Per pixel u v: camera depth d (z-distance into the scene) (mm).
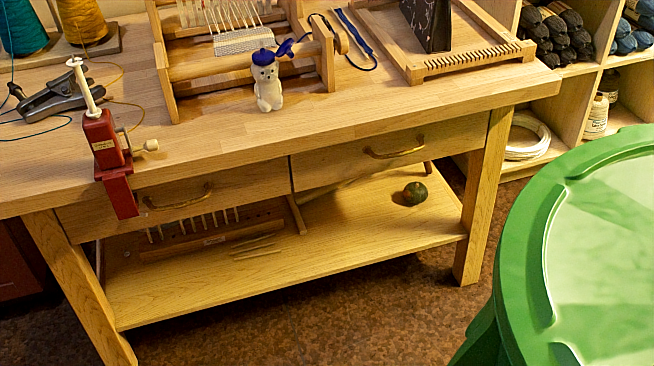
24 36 1321
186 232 1584
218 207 1242
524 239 731
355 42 1366
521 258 708
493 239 1871
